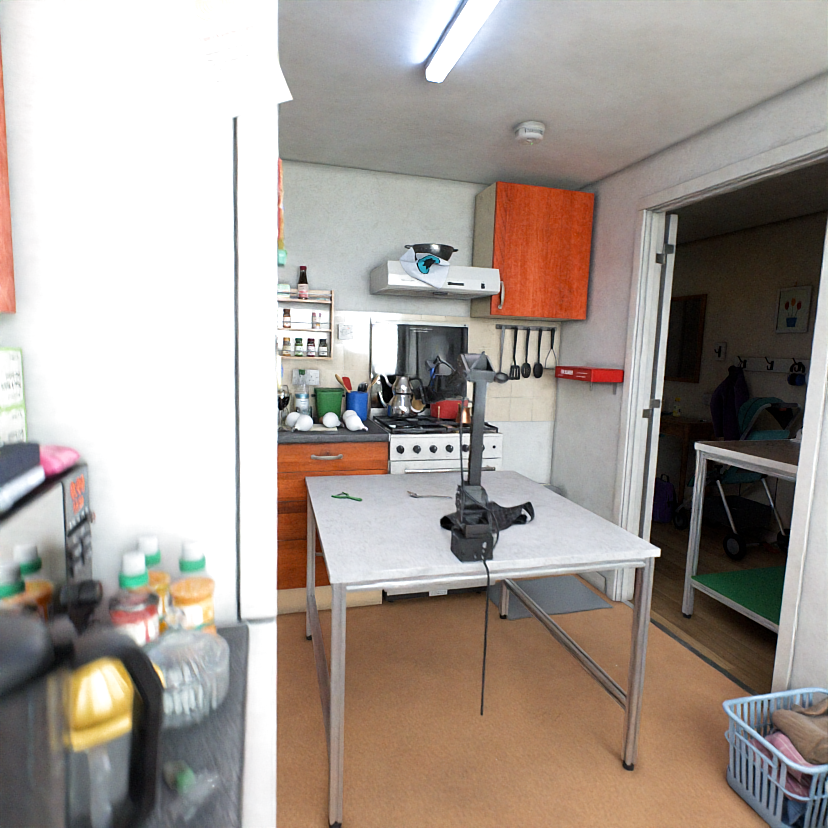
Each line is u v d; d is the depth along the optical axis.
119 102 0.711
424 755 1.783
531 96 2.079
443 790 1.645
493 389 3.394
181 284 0.758
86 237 0.719
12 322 0.708
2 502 0.503
